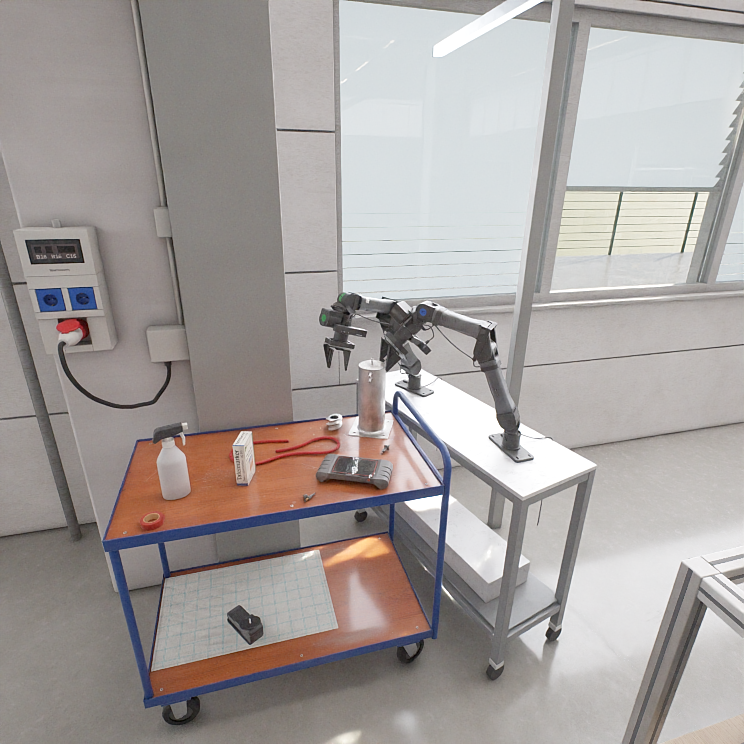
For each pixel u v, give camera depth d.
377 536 2.217
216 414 1.799
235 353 1.733
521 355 2.201
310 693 1.741
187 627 1.757
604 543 2.479
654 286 3.065
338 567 2.038
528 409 3.105
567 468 1.615
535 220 1.971
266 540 2.073
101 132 1.508
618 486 2.942
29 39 1.382
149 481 1.525
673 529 2.585
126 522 1.344
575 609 2.095
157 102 1.396
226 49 1.394
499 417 1.681
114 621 2.011
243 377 1.775
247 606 1.846
